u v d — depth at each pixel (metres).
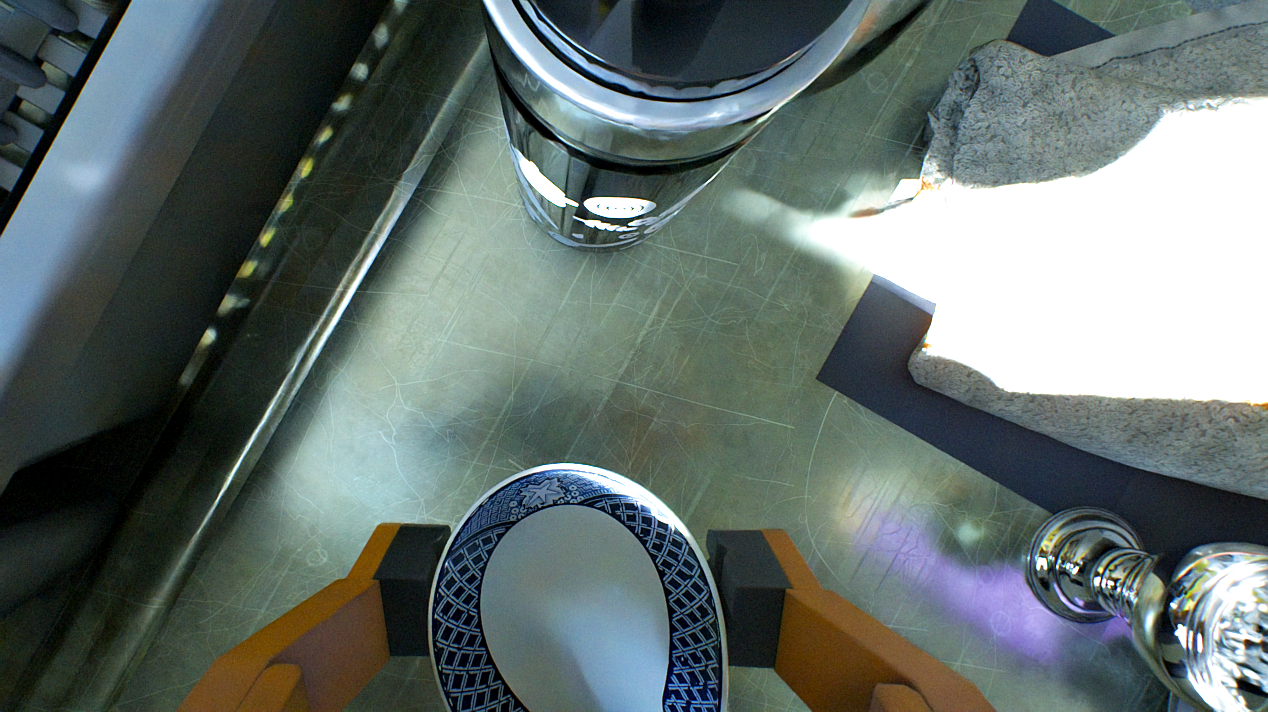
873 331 0.187
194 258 0.156
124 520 0.185
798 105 0.189
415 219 0.188
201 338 0.186
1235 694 0.132
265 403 0.183
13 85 0.178
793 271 0.188
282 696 0.063
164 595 0.182
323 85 0.174
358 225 0.184
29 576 0.156
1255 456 0.152
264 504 0.186
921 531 0.186
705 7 0.069
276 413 0.184
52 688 0.183
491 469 0.187
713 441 0.187
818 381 0.187
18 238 0.096
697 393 0.187
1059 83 0.163
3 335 0.096
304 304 0.184
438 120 0.185
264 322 0.185
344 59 0.178
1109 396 0.156
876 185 0.189
